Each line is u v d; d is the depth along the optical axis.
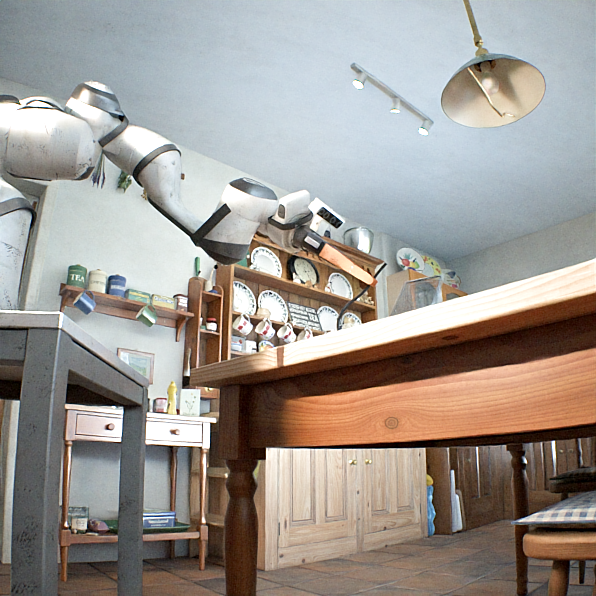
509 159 3.375
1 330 0.412
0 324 0.412
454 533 3.226
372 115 2.979
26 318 0.416
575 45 2.273
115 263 2.766
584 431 1.028
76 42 2.314
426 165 3.506
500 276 4.709
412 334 0.614
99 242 2.725
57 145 0.669
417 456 3.306
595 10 2.028
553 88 2.620
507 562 2.191
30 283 2.397
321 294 3.646
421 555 2.567
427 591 1.825
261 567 2.314
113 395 0.619
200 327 2.891
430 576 2.071
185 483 2.733
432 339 0.625
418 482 3.252
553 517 0.633
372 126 3.086
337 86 2.732
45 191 2.585
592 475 1.425
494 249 4.817
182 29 2.296
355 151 3.360
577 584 1.641
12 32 2.185
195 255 3.158
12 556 0.352
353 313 4.030
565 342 0.534
